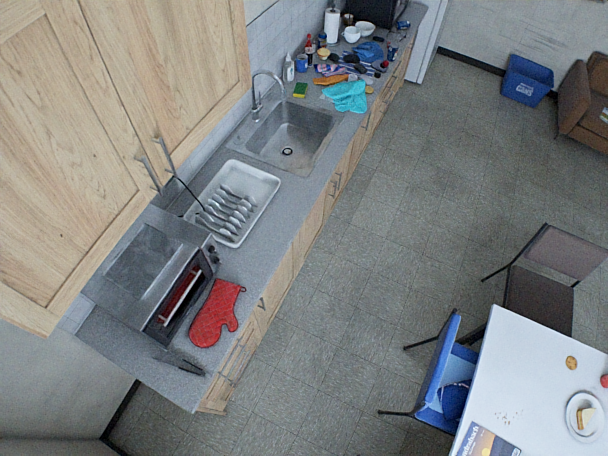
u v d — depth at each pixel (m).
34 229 0.683
